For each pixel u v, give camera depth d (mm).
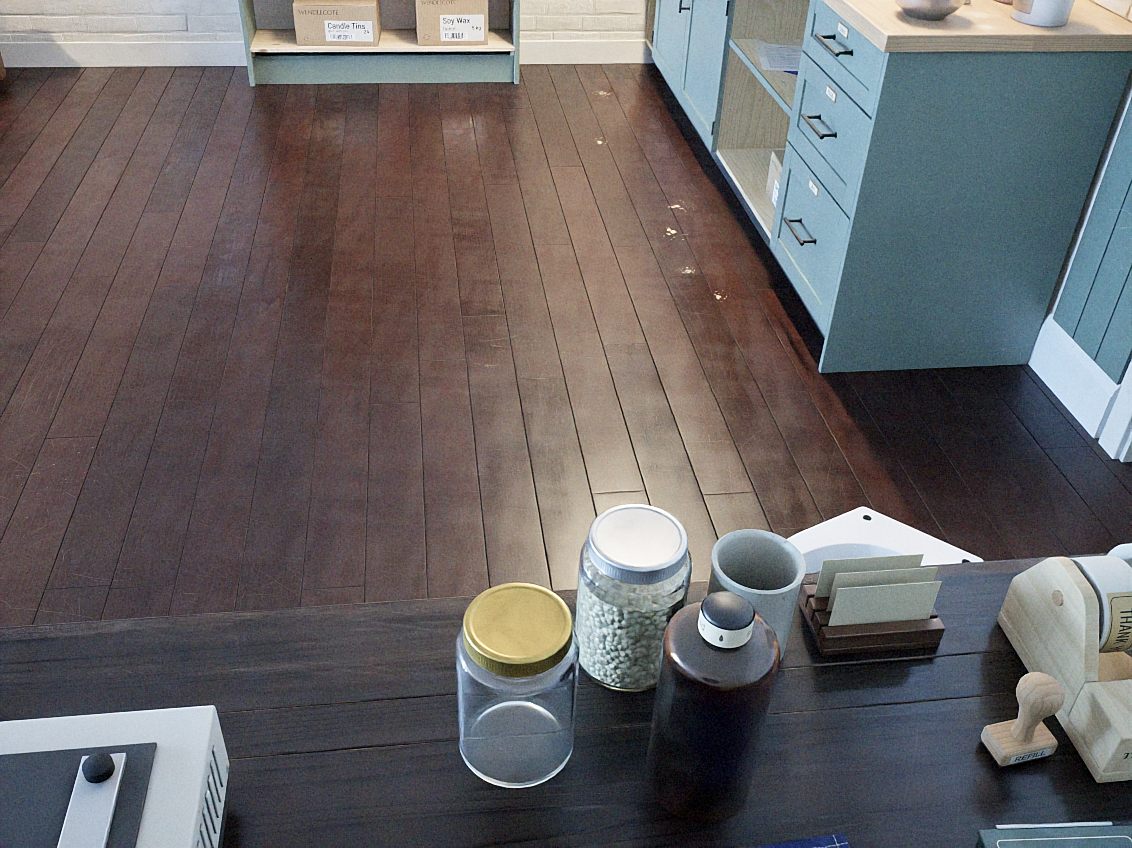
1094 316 2664
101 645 834
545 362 2875
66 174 3751
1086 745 771
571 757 765
